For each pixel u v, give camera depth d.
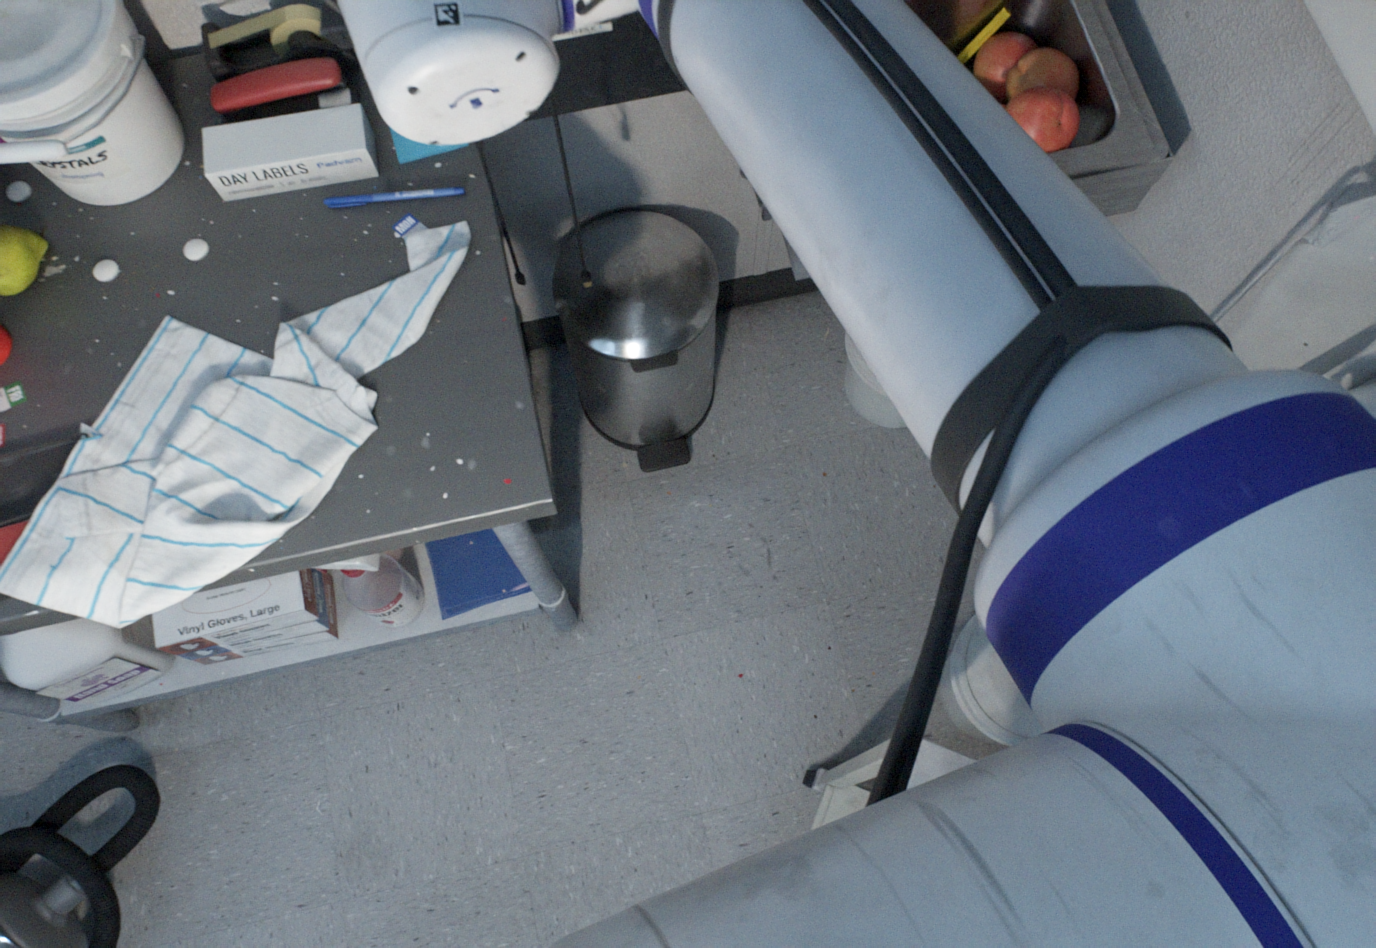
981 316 0.333
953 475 0.343
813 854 0.245
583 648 1.864
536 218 1.653
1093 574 0.277
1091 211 0.354
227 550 0.983
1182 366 0.304
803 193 0.405
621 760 1.804
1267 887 0.207
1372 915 0.202
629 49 1.228
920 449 1.983
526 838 1.764
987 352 0.329
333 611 1.614
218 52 1.112
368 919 1.724
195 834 1.765
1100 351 0.310
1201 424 0.274
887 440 1.988
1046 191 0.353
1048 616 0.289
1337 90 0.980
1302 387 0.282
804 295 2.083
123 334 1.068
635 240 1.622
